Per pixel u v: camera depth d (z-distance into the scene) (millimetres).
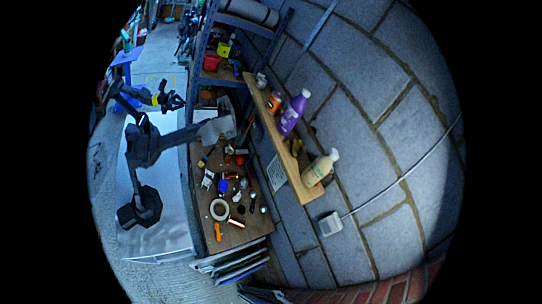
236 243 700
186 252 1122
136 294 494
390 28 262
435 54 152
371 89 383
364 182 436
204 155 874
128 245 337
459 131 135
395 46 272
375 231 394
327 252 567
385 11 248
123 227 343
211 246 621
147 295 585
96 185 634
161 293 708
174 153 741
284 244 820
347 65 439
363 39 361
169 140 332
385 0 224
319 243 605
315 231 624
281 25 652
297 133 683
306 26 556
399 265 293
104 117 958
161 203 557
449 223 155
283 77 728
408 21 191
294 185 502
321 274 590
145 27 2333
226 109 502
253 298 882
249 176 950
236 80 866
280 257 865
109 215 676
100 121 881
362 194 442
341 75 467
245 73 767
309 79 593
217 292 1055
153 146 303
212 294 1015
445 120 180
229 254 793
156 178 604
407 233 291
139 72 1740
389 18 248
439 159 210
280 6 679
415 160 283
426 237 227
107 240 527
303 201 484
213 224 690
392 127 342
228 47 926
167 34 2996
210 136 392
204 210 702
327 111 540
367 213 425
